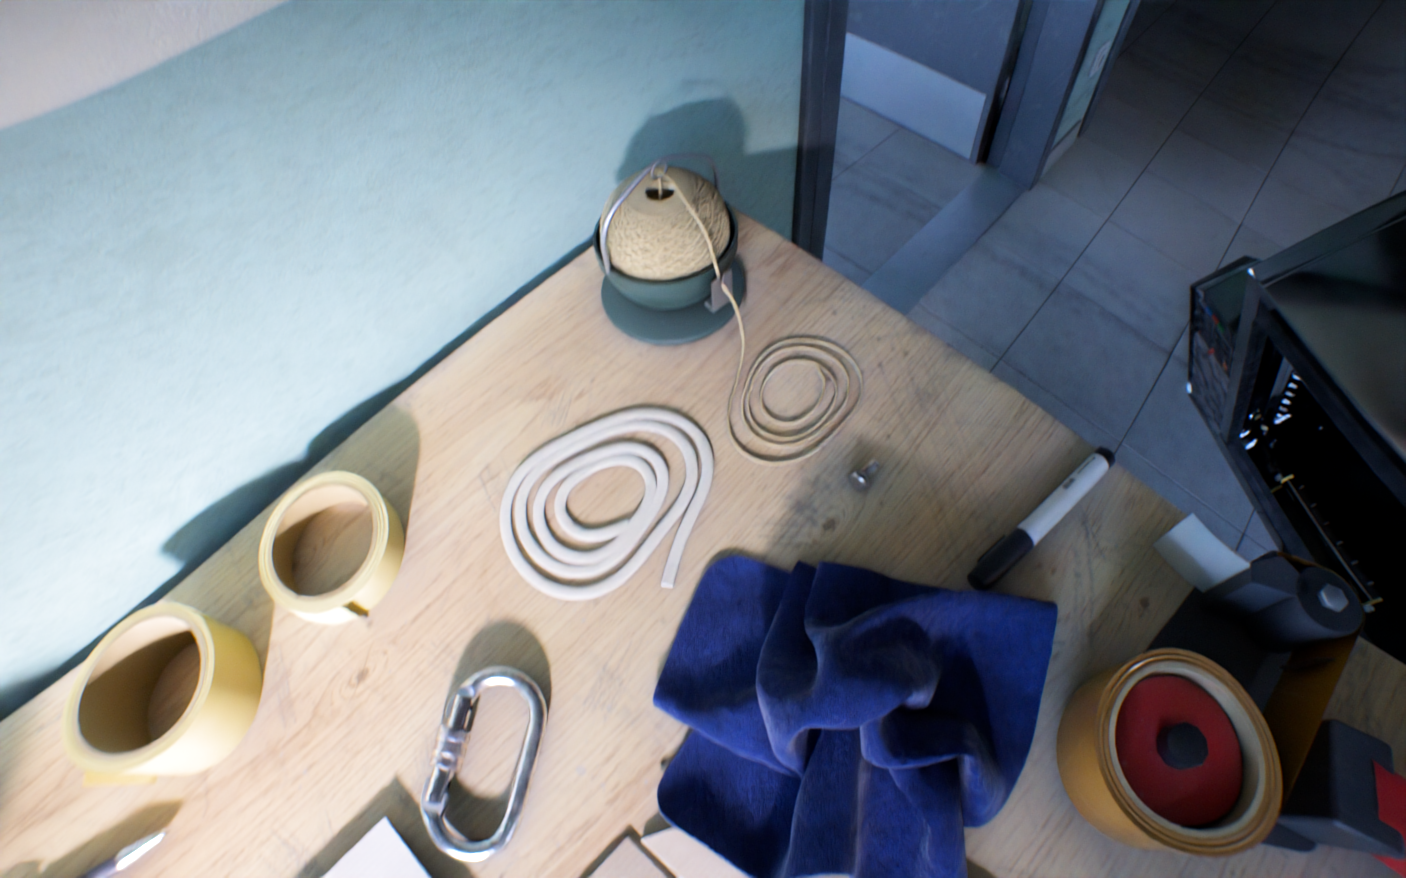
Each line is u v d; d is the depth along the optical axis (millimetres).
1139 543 400
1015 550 388
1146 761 293
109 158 270
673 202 438
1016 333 1421
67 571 362
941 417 457
